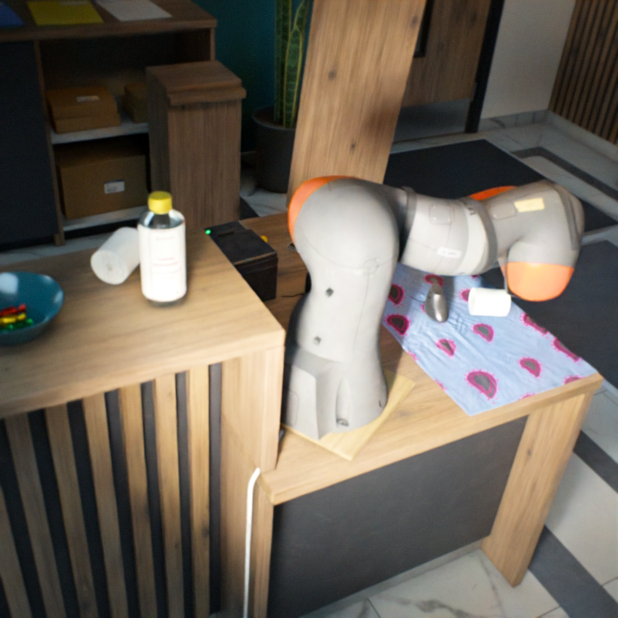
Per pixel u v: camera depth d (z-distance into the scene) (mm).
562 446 1779
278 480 1359
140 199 3440
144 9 3091
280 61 3571
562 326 3088
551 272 1446
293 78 3550
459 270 1387
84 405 1297
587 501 2354
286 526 1639
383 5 1851
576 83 4608
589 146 4621
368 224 1240
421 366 1642
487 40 4325
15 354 1105
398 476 1737
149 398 1386
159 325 1184
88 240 3361
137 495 1479
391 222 1268
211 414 1484
